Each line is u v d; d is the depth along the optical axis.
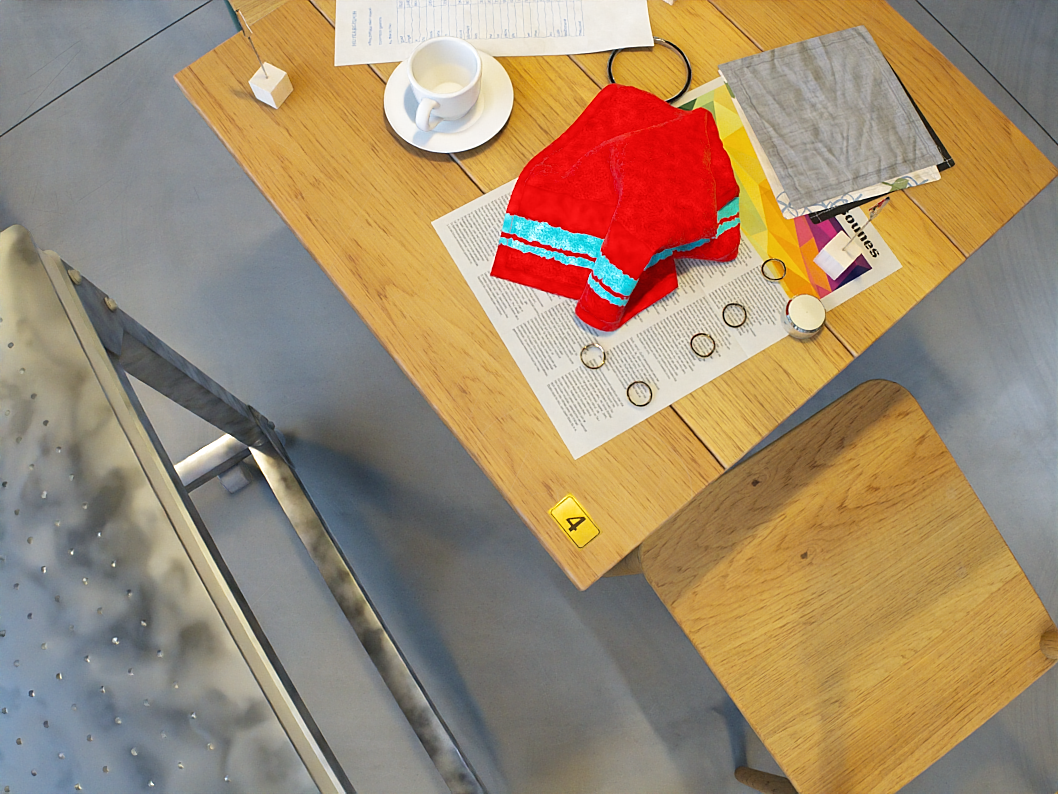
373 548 1.354
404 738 1.281
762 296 0.673
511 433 0.645
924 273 0.680
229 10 1.221
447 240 0.685
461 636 1.320
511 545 1.355
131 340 0.814
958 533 0.902
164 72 1.580
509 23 0.739
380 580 1.341
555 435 0.645
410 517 1.366
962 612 0.880
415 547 1.354
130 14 1.617
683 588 0.889
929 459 0.923
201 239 1.489
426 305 0.671
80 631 0.559
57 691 0.549
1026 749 1.270
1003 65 1.592
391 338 0.664
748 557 0.897
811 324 0.649
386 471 1.385
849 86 0.721
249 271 1.473
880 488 0.915
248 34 0.633
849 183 0.696
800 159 0.701
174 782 0.535
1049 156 1.540
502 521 1.365
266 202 1.507
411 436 1.400
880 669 0.866
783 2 0.748
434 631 1.322
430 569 1.346
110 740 0.541
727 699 1.295
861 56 0.729
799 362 0.660
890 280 0.678
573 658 1.312
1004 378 1.426
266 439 1.280
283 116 0.715
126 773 0.536
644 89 0.722
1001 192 0.700
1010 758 1.267
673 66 0.728
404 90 0.707
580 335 0.665
